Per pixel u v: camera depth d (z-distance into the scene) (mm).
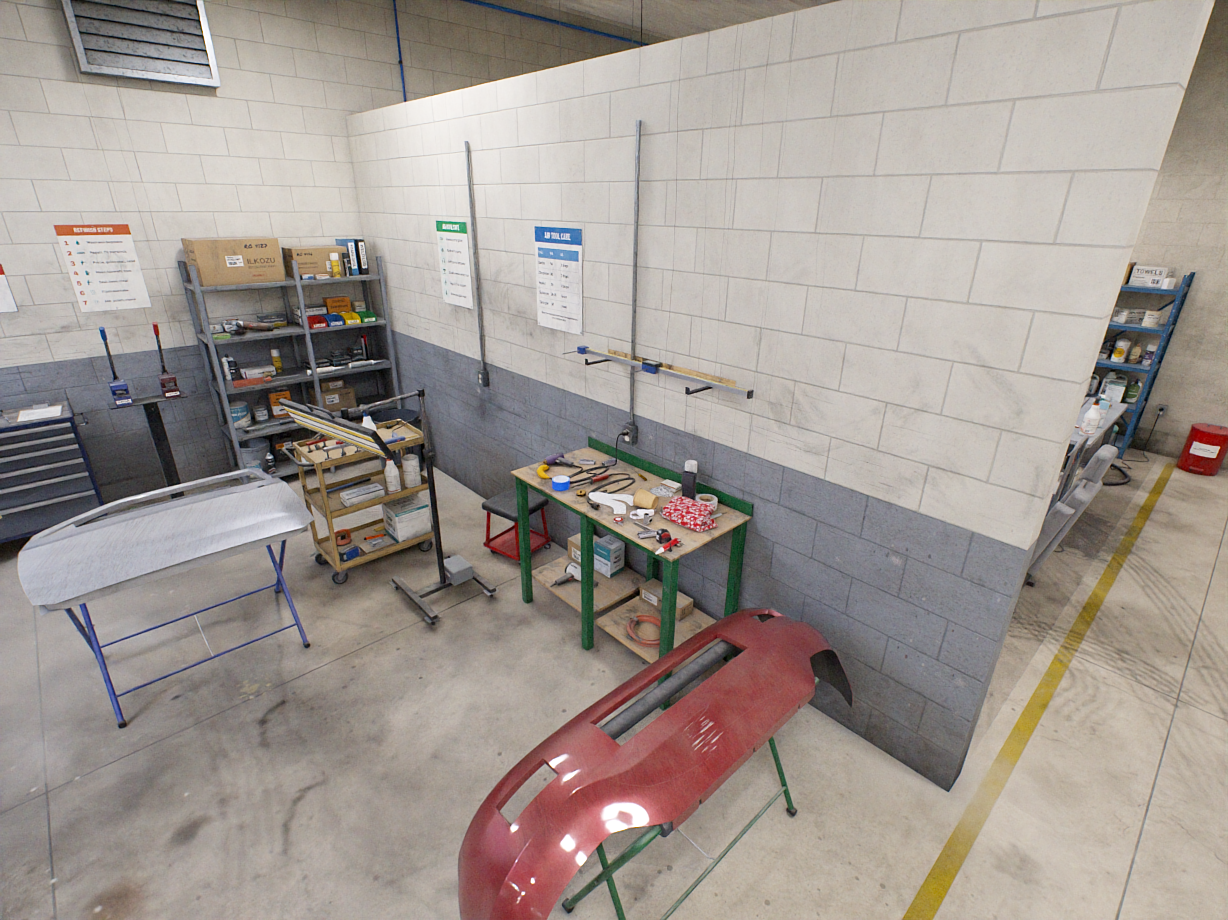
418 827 2428
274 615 3653
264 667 3247
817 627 2889
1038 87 1783
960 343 2114
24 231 4096
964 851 2363
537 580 3720
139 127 4334
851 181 2244
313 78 4962
